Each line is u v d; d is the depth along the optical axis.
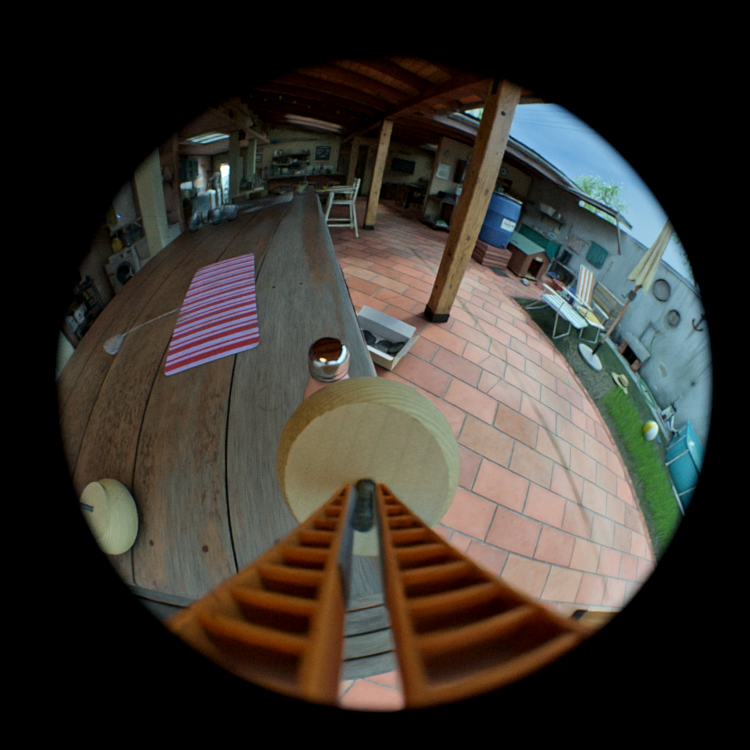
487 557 0.872
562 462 1.264
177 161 1.150
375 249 2.854
